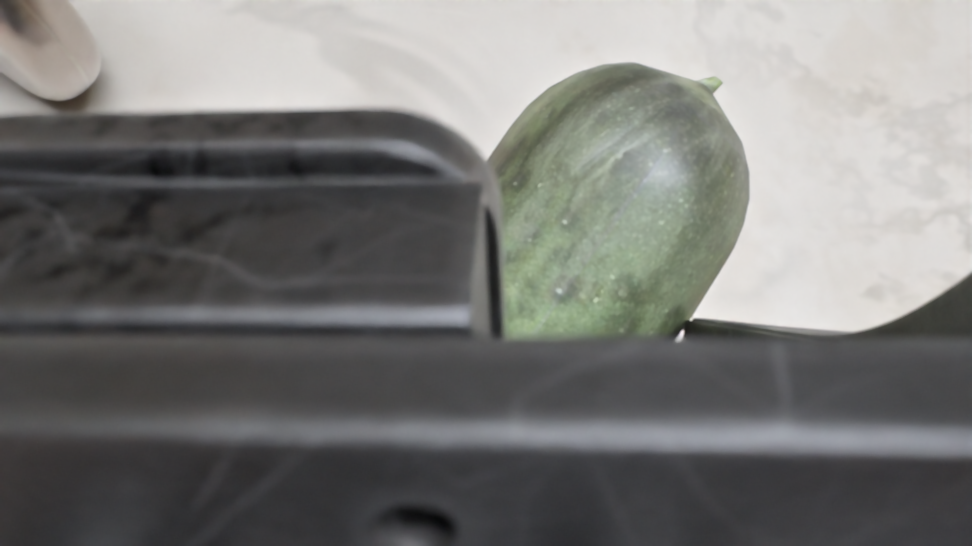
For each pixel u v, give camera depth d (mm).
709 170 132
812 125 301
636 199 131
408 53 295
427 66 294
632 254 132
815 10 319
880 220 291
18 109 274
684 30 310
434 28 300
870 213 292
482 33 301
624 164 131
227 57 288
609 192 132
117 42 286
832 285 281
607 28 307
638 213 131
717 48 309
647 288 135
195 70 285
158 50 287
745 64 307
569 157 135
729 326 119
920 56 316
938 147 303
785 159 296
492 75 296
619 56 303
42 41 222
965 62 317
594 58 302
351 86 289
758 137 297
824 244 286
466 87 293
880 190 295
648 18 310
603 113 135
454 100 291
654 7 312
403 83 291
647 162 131
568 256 133
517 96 294
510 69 297
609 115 135
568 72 299
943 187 298
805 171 295
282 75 288
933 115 308
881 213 292
